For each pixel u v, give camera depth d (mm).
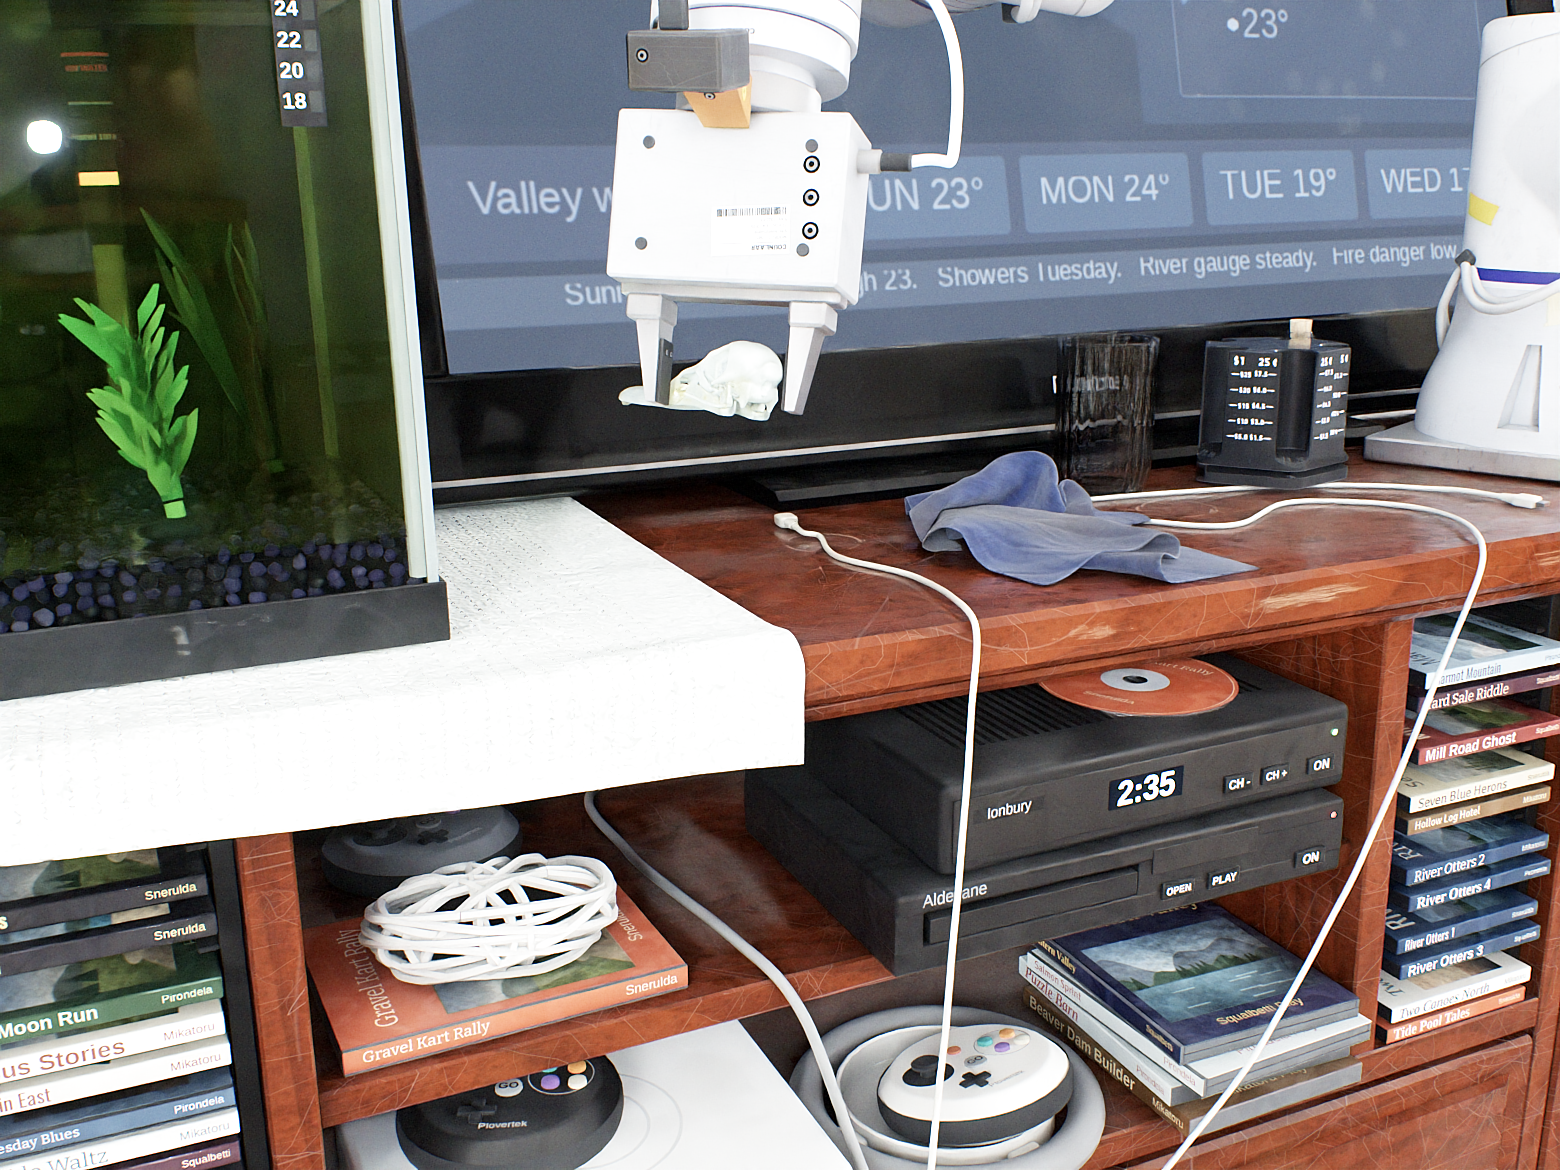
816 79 757
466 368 951
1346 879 989
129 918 664
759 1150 818
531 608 789
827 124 728
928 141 1082
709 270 742
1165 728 883
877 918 828
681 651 702
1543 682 1006
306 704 643
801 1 717
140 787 607
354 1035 749
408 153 931
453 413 942
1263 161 1202
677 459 1001
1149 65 1158
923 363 1075
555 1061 773
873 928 834
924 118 1081
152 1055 681
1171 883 883
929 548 902
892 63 1070
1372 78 1247
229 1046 691
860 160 743
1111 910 871
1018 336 1113
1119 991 988
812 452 1039
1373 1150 1024
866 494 1039
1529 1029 1090
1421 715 898
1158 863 876
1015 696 931
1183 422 1165
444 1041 756
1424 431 1155
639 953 820
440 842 912
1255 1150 985
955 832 811
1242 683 954
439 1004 774
